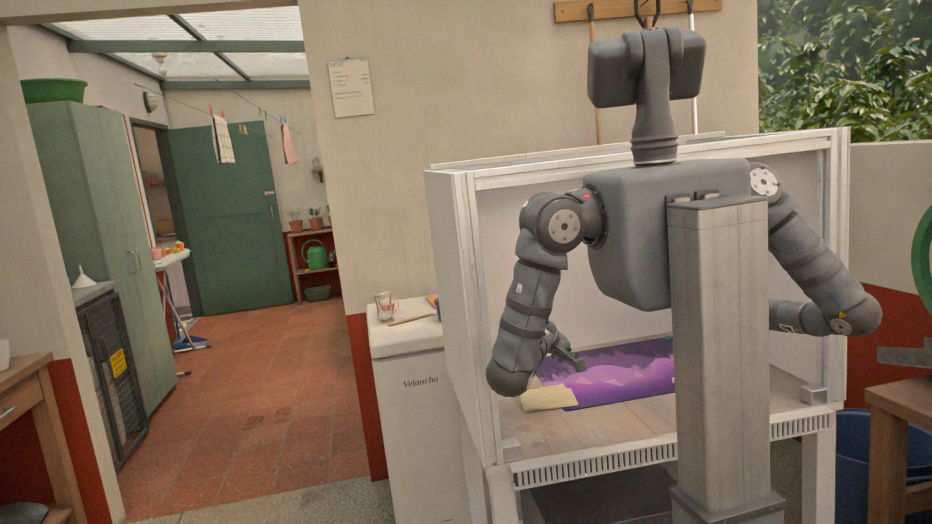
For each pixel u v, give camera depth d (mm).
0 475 2297
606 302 1827
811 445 1348
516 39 2393
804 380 1426
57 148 3074
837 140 1204
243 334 5318
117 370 3064
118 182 3530
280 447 3025
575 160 1118
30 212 2164
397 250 2446
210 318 6095
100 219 3211
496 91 2413
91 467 2357
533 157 1540
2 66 2091
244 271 6171
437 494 1966
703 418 816
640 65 879
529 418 1395
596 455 1203
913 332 1911
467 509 1996
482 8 2347
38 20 2130
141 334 3547
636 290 859
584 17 2409
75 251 3173
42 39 3596
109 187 3390
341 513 2386
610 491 1564
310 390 3771
